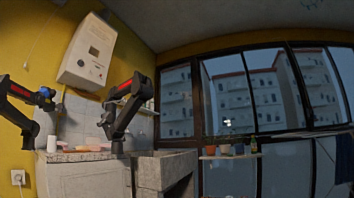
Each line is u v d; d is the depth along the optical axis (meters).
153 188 0.693
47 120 0.556
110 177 0.549
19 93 0.248
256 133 1.223
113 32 0.851
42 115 0.524
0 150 0.264
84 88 0.785
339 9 0.482
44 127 0.534
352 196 0.551
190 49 1.691
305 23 0.946
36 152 0.414
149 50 1.758
